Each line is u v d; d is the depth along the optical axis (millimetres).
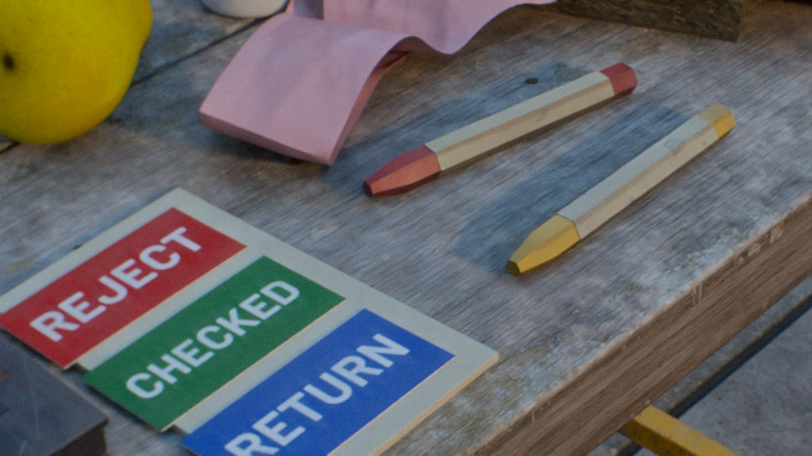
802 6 666
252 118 544
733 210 553
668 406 1661
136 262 518
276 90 550
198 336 491
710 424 1642
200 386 473
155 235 529
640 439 1373
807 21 656
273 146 547
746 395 1676
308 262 521
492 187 560
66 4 537
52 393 449
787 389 1685
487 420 471
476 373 484
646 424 1362
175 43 634
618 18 649
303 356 485
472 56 628
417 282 519
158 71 623
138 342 488
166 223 535
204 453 452
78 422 440
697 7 635
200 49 635
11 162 568
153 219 536
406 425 464
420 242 536
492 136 569
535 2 627
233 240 528
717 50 636
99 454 448
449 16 619
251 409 466
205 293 508
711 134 575
